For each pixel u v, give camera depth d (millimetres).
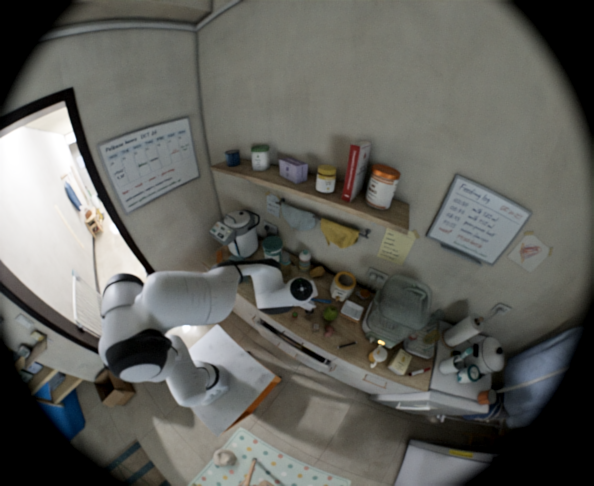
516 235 320
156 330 186
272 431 728
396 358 577
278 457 542
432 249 617
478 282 509
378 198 540
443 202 502
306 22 397
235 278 365
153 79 604
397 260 757
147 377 136
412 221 625
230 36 563
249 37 533
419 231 624
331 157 703
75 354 428
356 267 947
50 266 629
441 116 370
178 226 1198
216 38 599
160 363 161
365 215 540
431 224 575
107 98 442
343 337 740
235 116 865
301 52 493
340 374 881
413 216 613
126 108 562
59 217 1100
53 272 645
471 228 456
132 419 497
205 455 468
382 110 482
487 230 410
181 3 337
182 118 888
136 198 825
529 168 221
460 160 398
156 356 158
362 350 673
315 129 671
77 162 2940
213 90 837
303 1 335
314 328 759
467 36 162
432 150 449
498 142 275
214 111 931
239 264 410
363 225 785
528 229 280
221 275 336
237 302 1135
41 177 769
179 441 505
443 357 541
